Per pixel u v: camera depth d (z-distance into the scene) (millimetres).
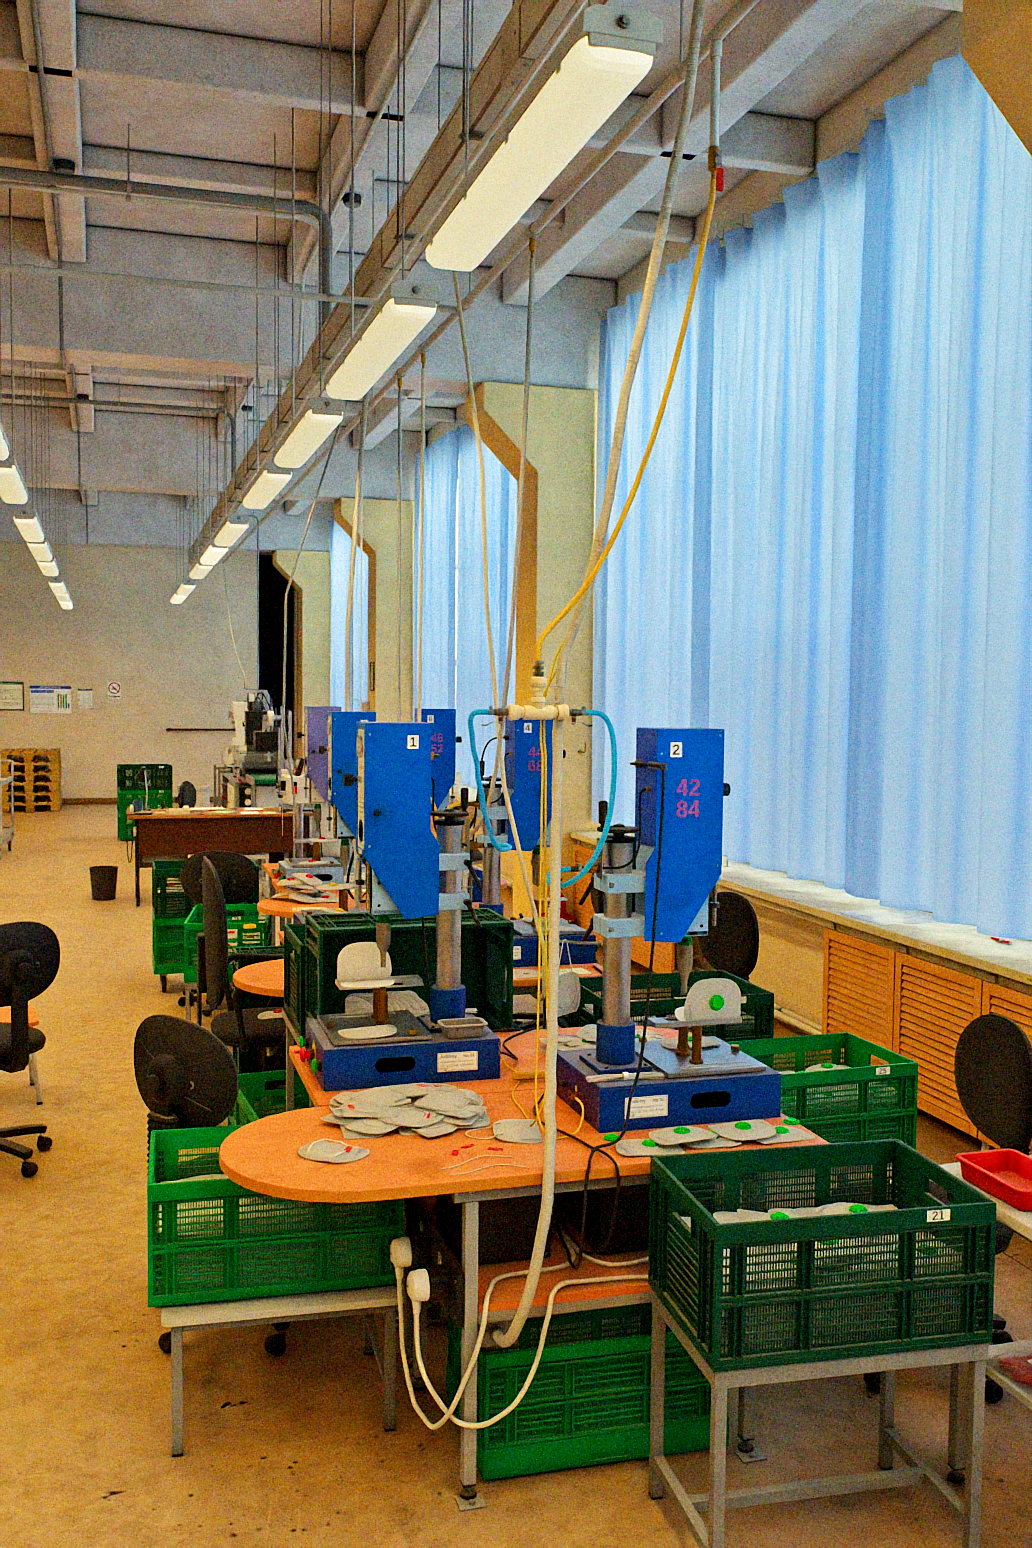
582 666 9747
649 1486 3012
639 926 3340
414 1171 2946
